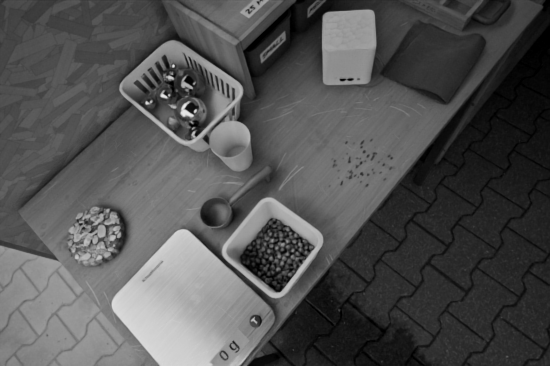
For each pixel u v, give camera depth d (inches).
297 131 26.60
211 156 26.73
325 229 23.72
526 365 48.40
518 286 51.88
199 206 25.41
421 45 27.64
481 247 54.39
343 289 54.67
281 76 28.56
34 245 31.15
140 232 25.25
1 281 62.00
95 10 23.20
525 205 55.81
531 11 27.86
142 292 22.98
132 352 55.12
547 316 50.11
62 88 24.64
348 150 25.55
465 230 55.57
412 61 27.20
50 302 59.57
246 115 27.64
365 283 54.58
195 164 26.66
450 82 25.71
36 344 57.40
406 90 26.72
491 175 58.13
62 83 24.43
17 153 24.99
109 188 26.83
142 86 29.73
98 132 29.13
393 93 26.76
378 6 29.92
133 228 25.43
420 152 24.83
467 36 26.70
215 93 28.53
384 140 25.49
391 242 56.31
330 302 54.23
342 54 24.60
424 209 57.51
